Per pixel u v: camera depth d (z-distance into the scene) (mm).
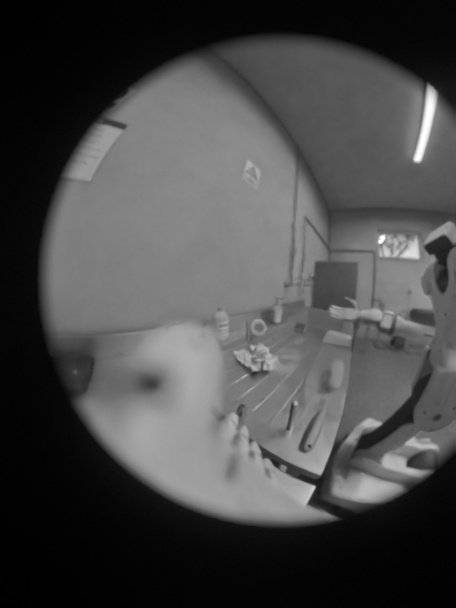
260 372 370
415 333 346
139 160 175
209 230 538
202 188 458
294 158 1234
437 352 171
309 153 1374
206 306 556
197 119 275
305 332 772
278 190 1001
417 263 1864
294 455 102
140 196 239
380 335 2261
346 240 2808
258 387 297
